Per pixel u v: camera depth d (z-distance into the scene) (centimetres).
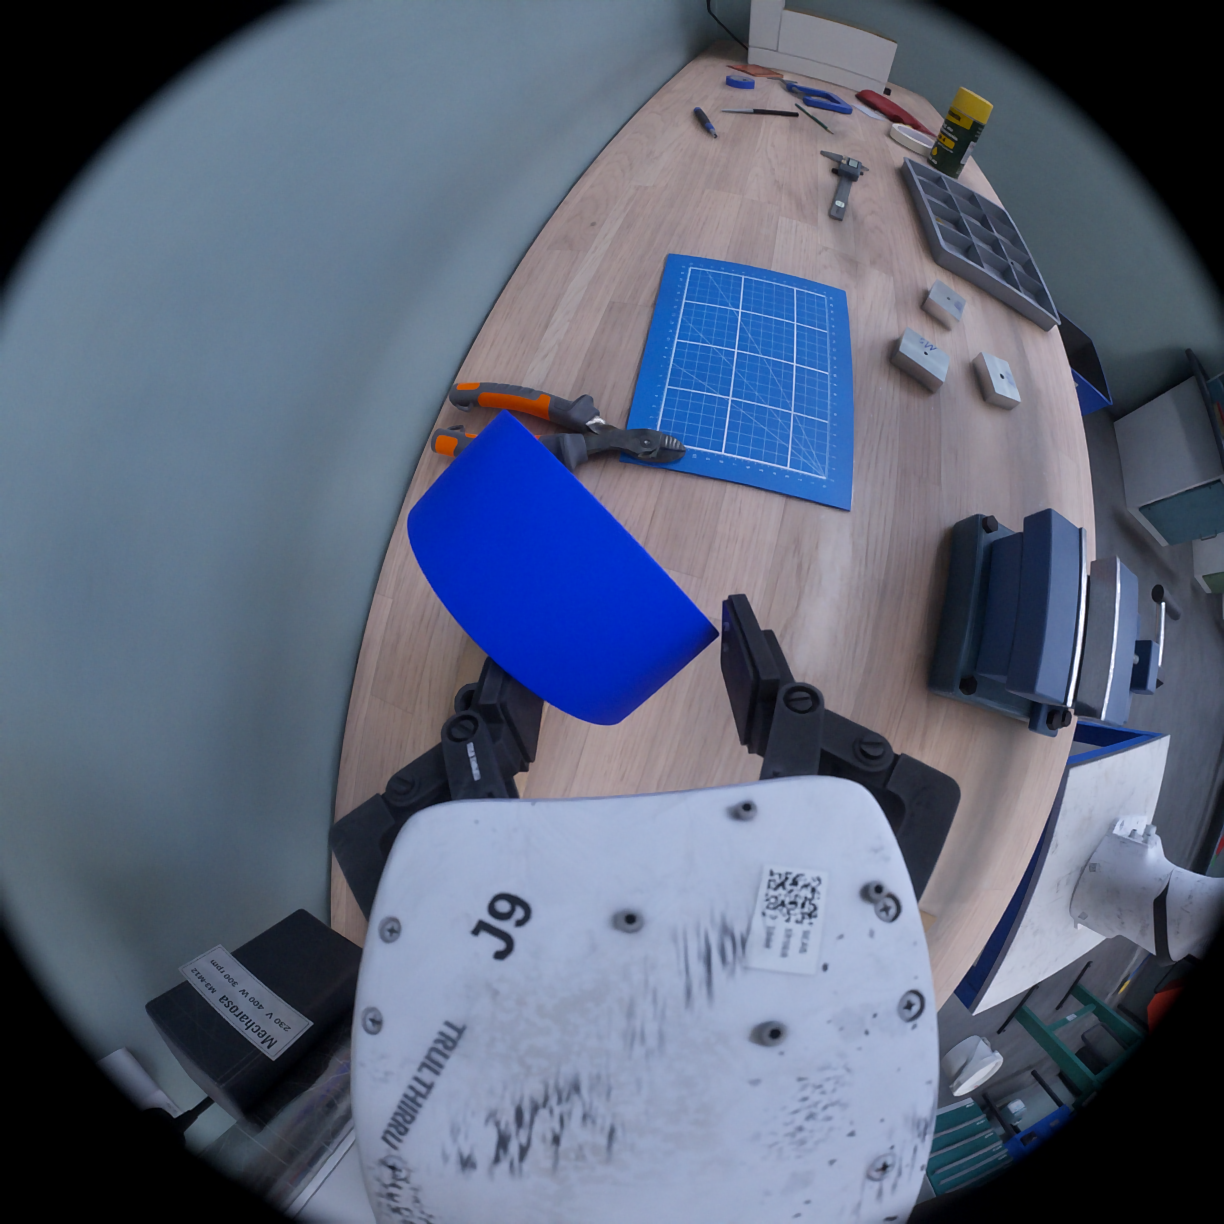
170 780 14.2
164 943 10.3
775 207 30.9
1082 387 78.5
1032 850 22.7
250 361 14.4
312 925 18.6
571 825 6.9
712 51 38.0
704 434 29.2
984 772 24.7
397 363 26.0
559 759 28.9
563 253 32.6
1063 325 80.5
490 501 10.6
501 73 14.4
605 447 28.9
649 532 29.4
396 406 28.0
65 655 7.4
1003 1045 70.6
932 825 6.6
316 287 16.0
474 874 6.1
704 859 6.0
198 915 14.3
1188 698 74.3
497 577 10.4
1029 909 24.4
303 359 17.9
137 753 11.9
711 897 5.3
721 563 28.7
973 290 27.6
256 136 5.6
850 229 29.7
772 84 34.3
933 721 25.9
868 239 29.4
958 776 25.1
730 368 29.4
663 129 34.0
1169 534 75.7
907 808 7.2
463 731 10.2
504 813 7.3
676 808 7.0
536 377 31.5
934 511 27.1
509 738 11.0
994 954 26.2
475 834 6.9
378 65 7.0
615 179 33.3
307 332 17.2
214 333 11.4
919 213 28.6
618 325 31.1
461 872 6.2
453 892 5.8
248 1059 6.3
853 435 28.0
